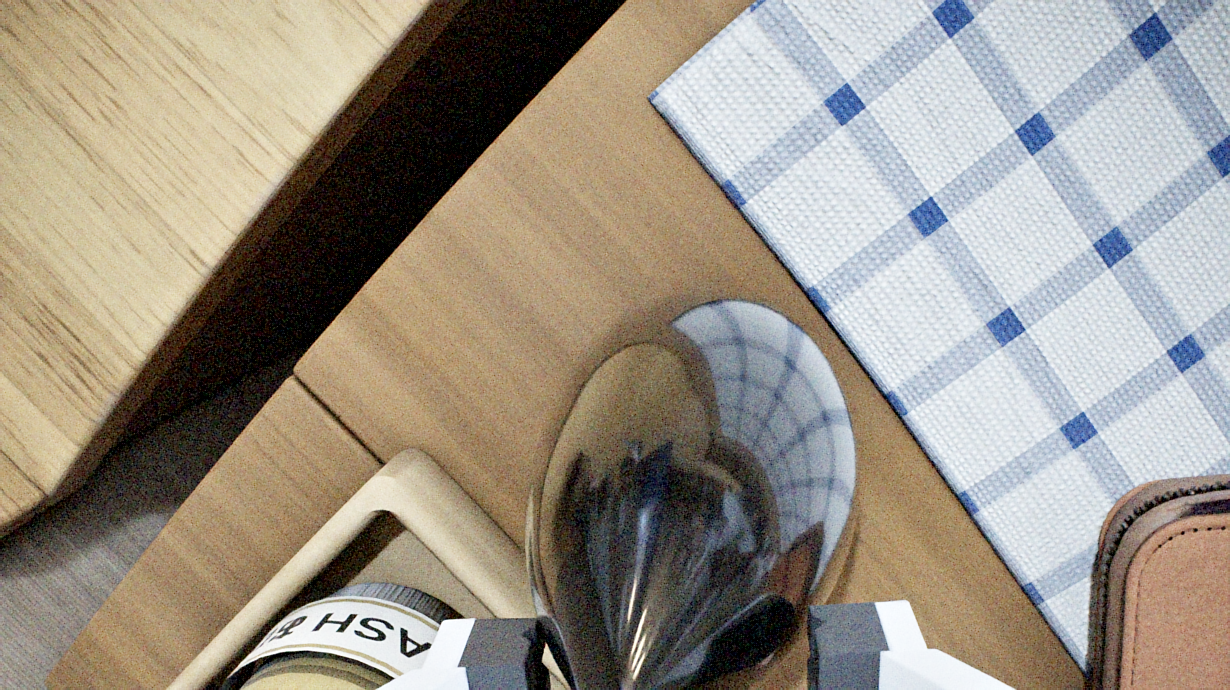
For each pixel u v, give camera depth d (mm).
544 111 211
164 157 278
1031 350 214
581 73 207
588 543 143
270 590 247
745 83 200
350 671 223
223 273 300
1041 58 189
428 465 244
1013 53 189
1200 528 199
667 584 138
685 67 201
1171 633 210
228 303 364
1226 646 209
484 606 241
